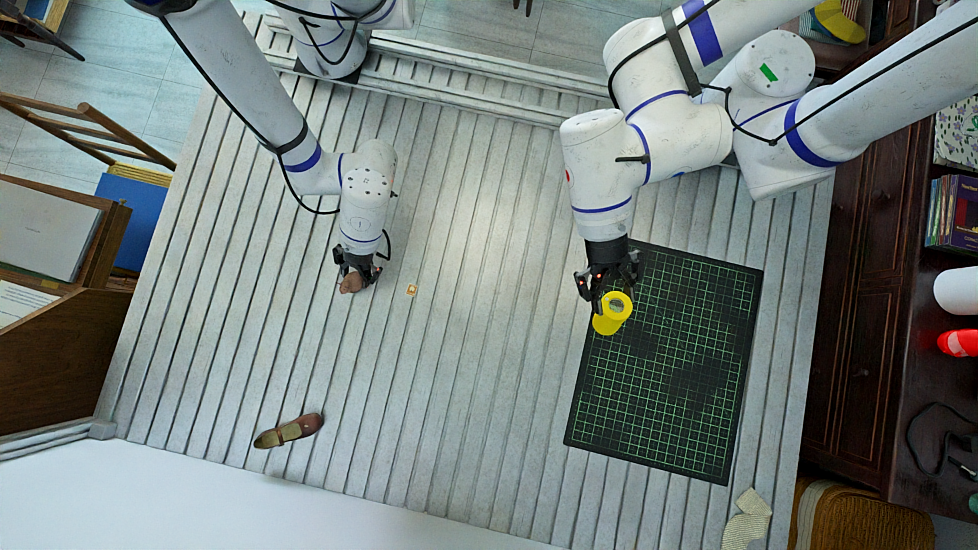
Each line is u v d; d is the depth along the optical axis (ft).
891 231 3.752
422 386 3.584
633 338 3.624
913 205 3.562
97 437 3.423
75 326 3.700
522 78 3.842
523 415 3.552
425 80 3.938
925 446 3.237
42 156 6.506
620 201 2.085
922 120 3.733
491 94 3.919
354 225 2.837
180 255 3.732
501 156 3.842
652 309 3.655
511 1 6.823
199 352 3.624
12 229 3.728
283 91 2.364
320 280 3.701
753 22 1.808
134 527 2.465
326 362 3.611
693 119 1.979
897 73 2.033
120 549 2.262
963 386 3.293
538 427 3.540
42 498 2.536
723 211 3.772
